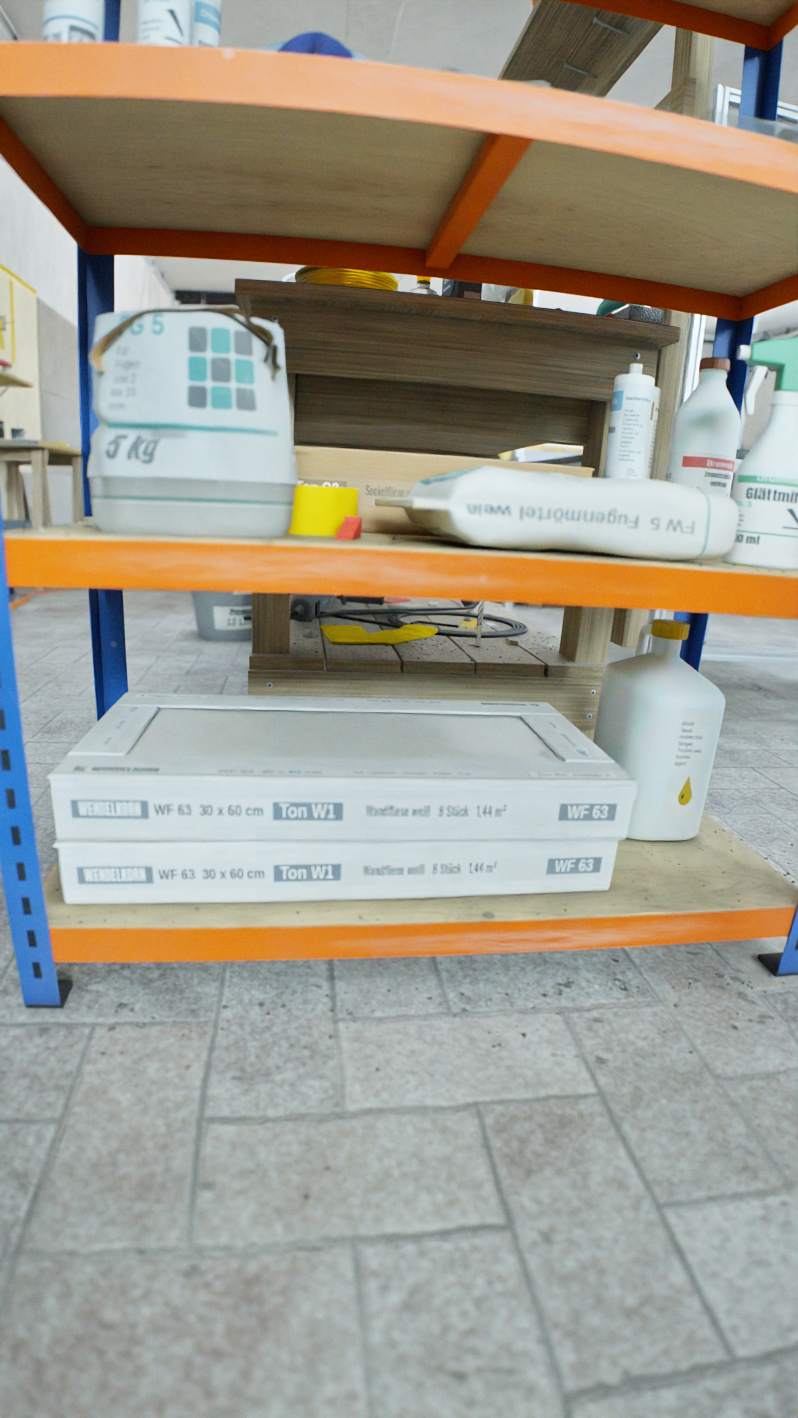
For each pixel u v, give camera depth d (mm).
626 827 759
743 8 775
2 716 593
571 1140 584
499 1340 423
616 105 500
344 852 730
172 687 1902
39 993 688
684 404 871
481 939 738
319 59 466
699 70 909
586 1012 746
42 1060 629
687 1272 470
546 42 1171
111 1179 519
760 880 841
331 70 469
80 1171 522
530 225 753
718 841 942
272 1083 629
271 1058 658
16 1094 588
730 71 3556
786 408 704
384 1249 483
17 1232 467
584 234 765
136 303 7093
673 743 880
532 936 745
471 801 723
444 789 714
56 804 676
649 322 971
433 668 1126
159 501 600
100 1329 410
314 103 476
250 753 771
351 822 715
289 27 3493
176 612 3098
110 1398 371
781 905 785
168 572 576
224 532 632
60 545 557
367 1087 632
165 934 687
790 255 749
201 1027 690
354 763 744
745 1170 555
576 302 8558
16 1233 466
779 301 844
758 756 1625
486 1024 722
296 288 900
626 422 833
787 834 1212
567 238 782
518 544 640
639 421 830
